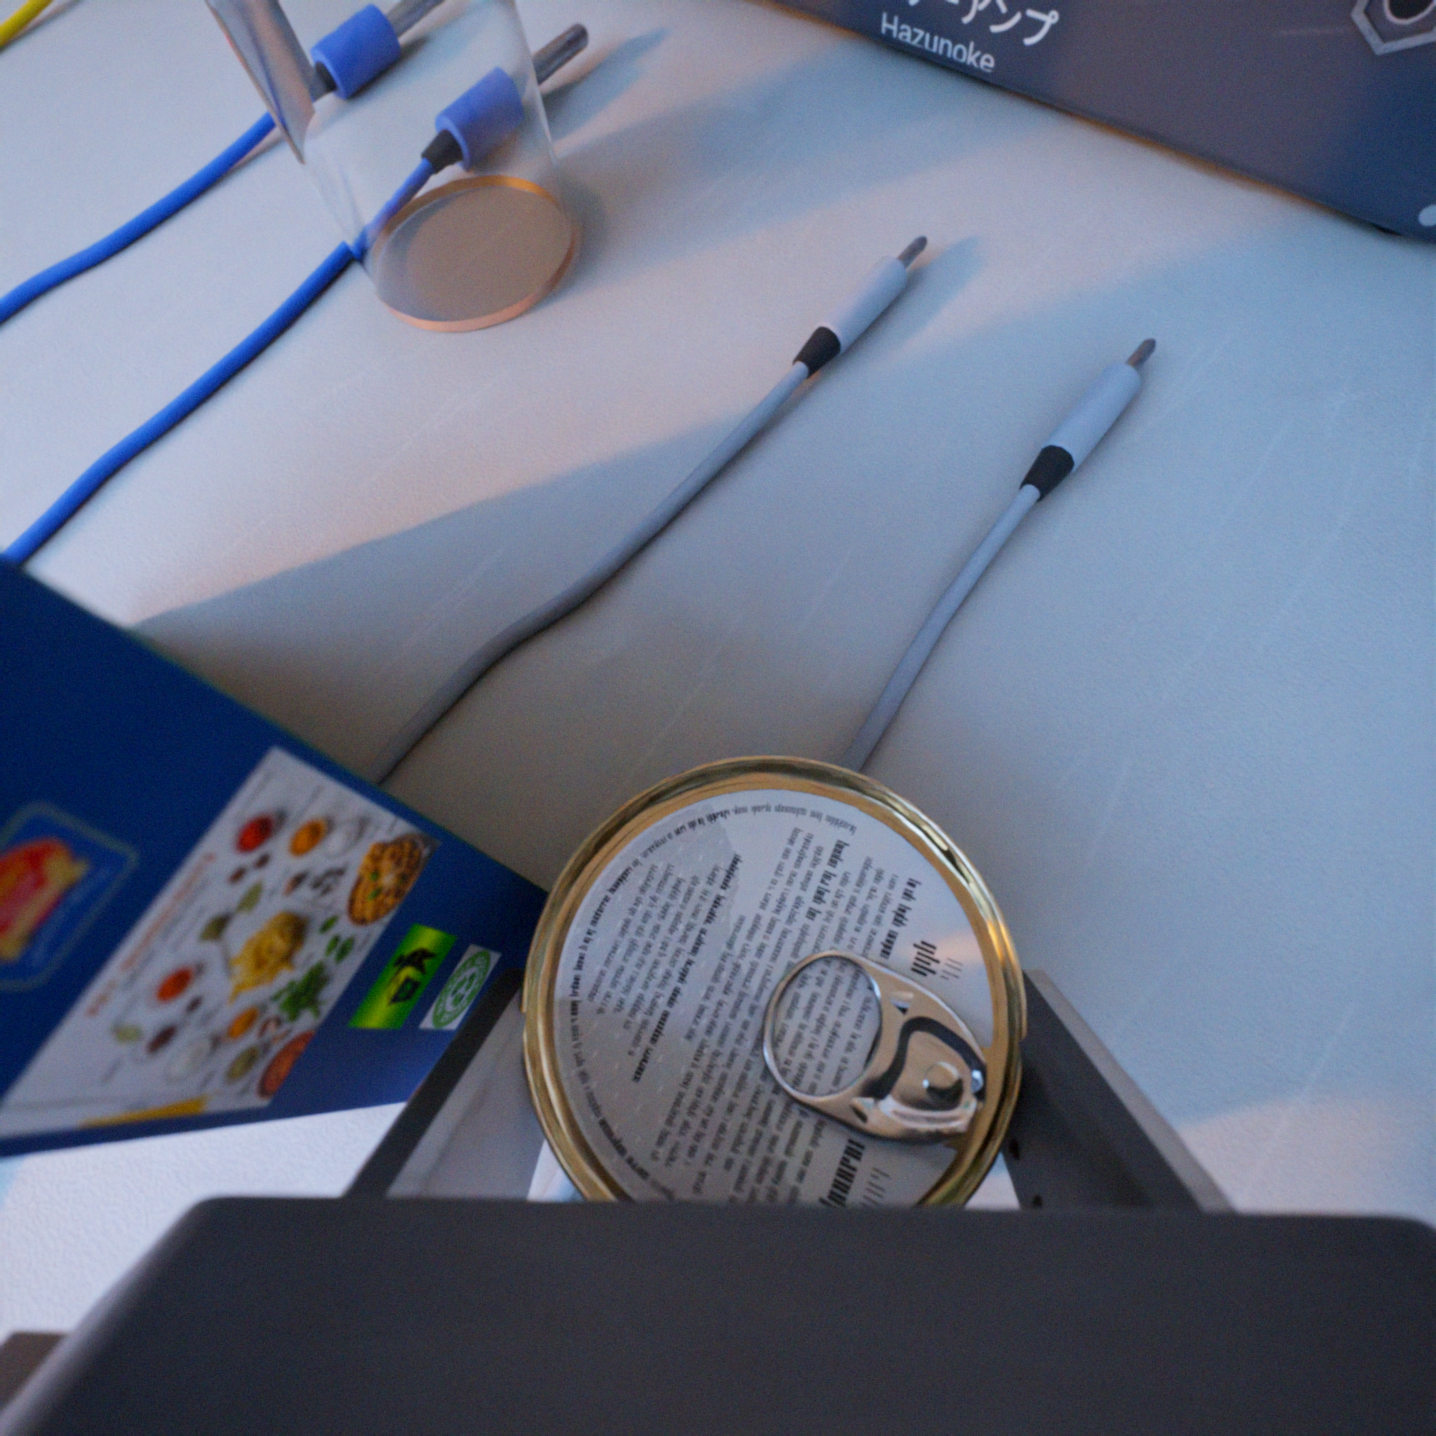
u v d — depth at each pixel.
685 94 0.234
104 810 0.054
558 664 0.168
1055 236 0.199
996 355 0.187
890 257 0.190
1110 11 0.185
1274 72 0.175
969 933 0.112
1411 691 0.149
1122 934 0.138
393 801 0.084
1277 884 0.139
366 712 0.168
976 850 0.146
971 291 0.195
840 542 0.172
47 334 0.221
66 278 0.228
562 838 0.154
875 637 0.163
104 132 0.254
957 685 0.158
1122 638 0.158
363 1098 0.107
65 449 0.204
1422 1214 0.120
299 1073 0.090
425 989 0.110
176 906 0.063
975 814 0.148
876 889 0.115
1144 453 0.174
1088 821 0.146
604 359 0.198
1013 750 0.152
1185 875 0.141
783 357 0.193
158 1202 0.136
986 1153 0.099
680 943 0.115
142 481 0.198
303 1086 0.092
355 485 0.191
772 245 0.207
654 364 0.196
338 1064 0.097
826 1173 0.103
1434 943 0.133
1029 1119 0.099
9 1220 0.138
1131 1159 0.078
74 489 0.194
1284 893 0.138
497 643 0.167
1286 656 0.154
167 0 0.279
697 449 0.185
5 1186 0.140
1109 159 0.208
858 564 0.170
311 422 0.200
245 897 0.070
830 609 0.167
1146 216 0.199
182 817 0.060
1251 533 0.164
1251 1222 0.056
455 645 0.172
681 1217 0.058
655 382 0.194
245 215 0.232
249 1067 0.081
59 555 0.191
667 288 0.205
